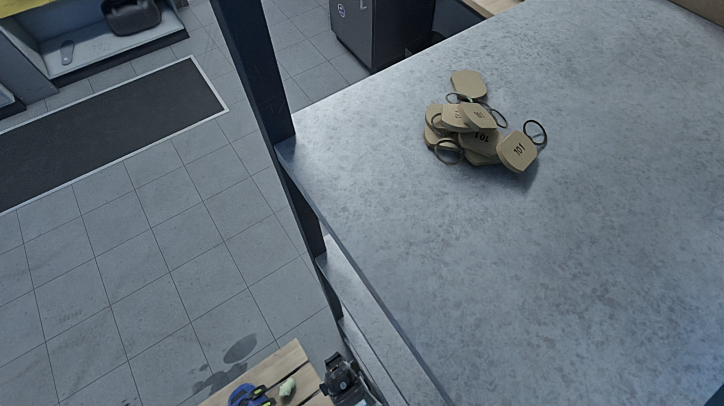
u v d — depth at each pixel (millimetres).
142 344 1661
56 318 1724
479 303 294
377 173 358
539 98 405
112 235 1936
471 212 335
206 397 1551
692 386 262
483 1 1391
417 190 348
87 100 2427
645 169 356
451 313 290
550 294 297
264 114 338
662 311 289
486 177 354
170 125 2307
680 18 471
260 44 282
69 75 2470
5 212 2010
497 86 415
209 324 1700
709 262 308
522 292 298
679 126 382
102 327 1701
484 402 259
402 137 380
